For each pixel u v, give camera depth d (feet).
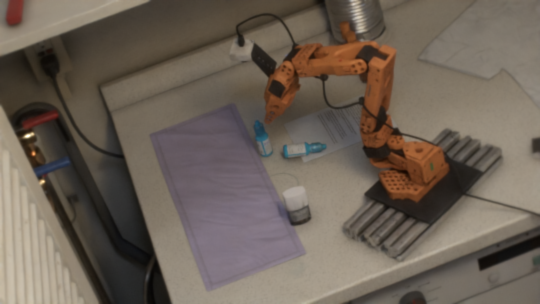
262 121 6.937
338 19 7.132
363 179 6.308
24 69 7.126
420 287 6.040
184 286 6.003
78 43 7.127
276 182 6.468
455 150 6.154
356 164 6.419
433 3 7.467
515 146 6.211
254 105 7.082
